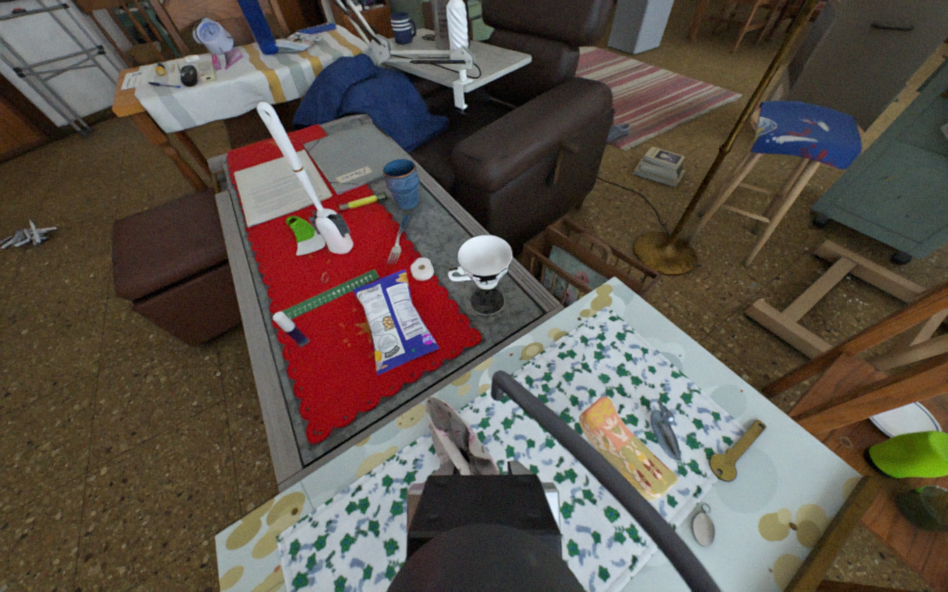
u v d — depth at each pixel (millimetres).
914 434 613
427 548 114
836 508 346
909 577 793
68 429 1107
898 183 1262
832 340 1190
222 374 1210
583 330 493
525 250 1171
